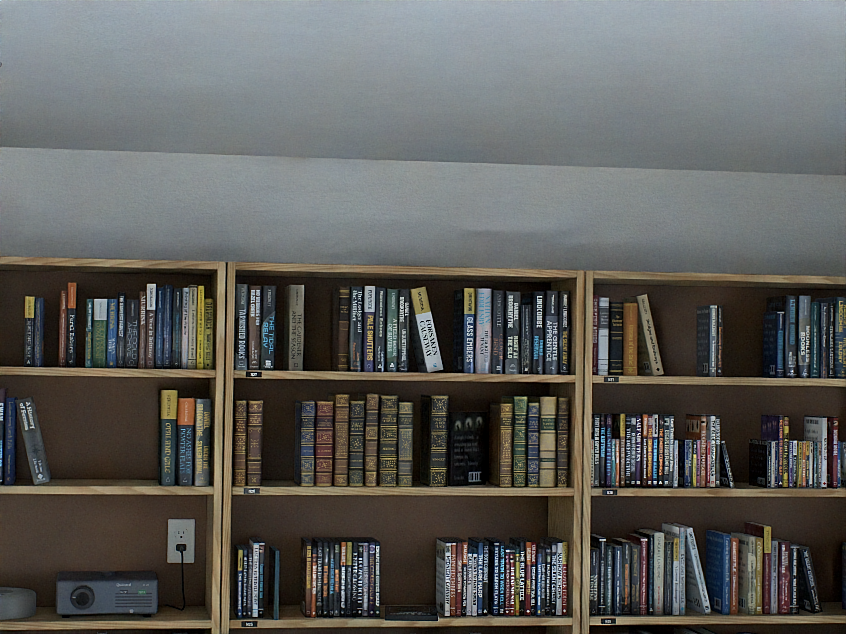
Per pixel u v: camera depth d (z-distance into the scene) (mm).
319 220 5049
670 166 5138
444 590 4816
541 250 5149
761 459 5005
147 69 3595
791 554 4973
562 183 5164
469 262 5115
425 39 3226
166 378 4959
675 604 4916
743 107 3987
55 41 3300
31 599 4695
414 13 2993
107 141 4755
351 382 5041
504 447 4853
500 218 5132
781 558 4966
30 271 4907
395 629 5045
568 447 4881
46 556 4896
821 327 5002
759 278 4943
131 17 3062
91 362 4676
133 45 3329
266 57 3437
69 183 4940
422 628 5057
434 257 5099
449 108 4068
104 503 4924
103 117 4298
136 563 4934
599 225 5179
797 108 3991
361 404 4796
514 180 5141
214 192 5003
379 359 4801
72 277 4925
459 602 4817
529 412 4870
